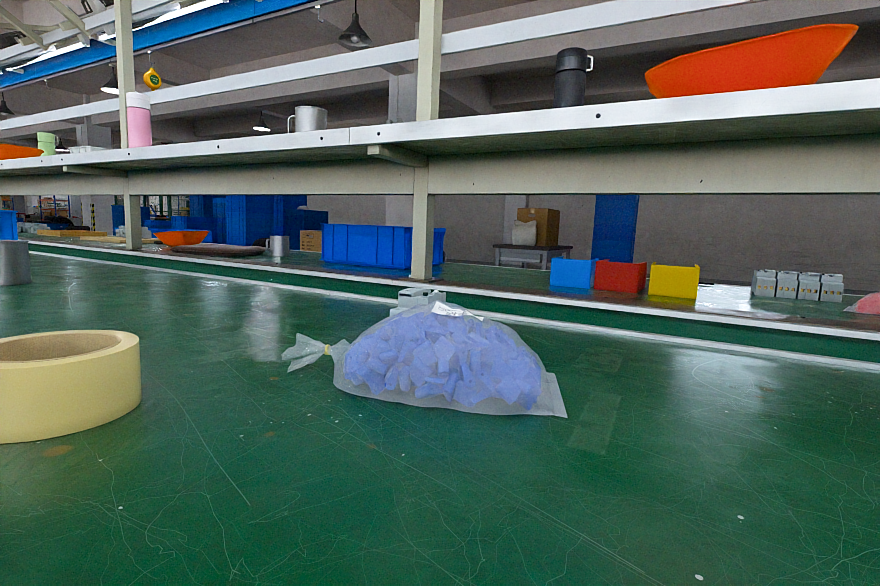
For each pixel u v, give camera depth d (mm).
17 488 234
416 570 189
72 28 1832
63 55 3122
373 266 1594
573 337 626
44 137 2304
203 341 530
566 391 411
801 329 734
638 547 208
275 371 434
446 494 244
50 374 283
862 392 441
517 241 4719
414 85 6099
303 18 4596
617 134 776
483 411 358
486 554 200
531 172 963
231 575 182
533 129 744
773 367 516
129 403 330
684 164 824
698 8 825
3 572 179
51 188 2030
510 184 988
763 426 350
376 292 978
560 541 210
